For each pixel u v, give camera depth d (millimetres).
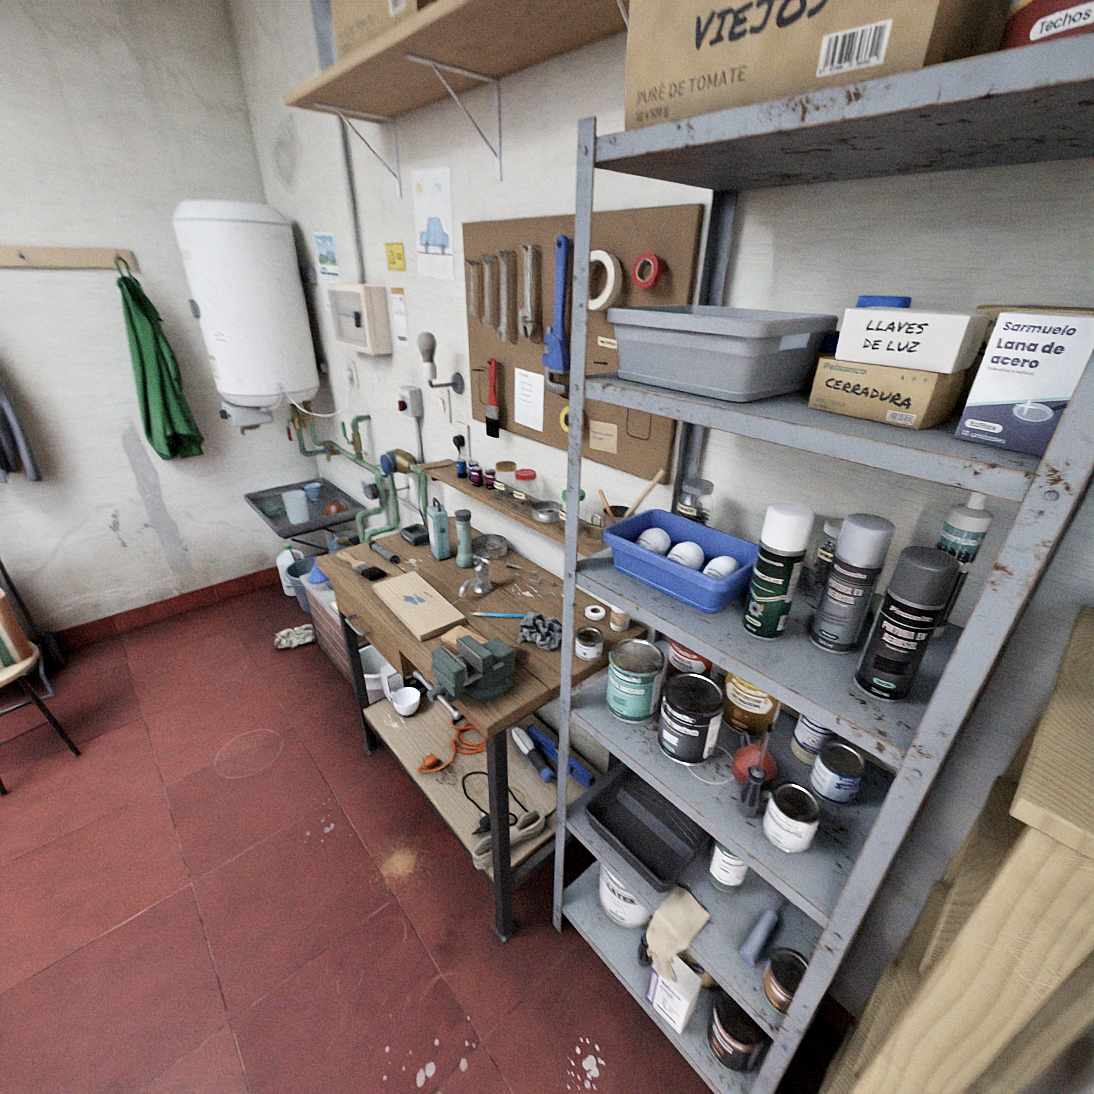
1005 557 484
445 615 1385
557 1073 1255
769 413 634
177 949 1467
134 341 2237
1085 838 397
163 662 2521
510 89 1216
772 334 628
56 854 1696
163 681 2406
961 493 803
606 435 1283
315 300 2404
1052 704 515
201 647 2624
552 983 1413
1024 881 446
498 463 1544
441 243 1576
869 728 644
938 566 596
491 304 1461
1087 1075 519
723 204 917
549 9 898
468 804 1630
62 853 1699
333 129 1847
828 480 944
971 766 907
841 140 548
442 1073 1251
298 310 2299
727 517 1123
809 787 965
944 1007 537
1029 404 493
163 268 2330
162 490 2620
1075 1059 558
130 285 2200
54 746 2073
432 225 1582
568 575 981
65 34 1925
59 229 2084
